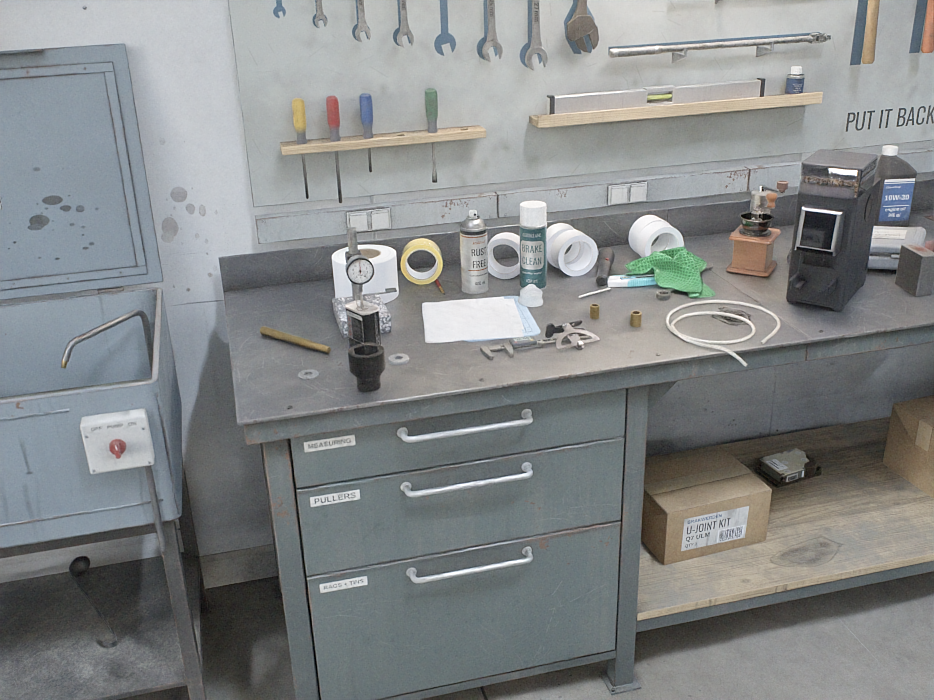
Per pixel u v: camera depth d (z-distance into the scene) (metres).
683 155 2.656
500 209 2.570
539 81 2.475
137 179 2.304
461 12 2.360
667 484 2.547
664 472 2.602
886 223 2.739
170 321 2.509
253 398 1.922
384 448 1.977
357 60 2.344
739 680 2.433
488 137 2.500
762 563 2.495
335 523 2.019
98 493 1.974
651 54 2.480
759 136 2.691
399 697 2.253
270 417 1.849
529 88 2.476
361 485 1.998
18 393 2.401
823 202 2.147
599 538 2.209
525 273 2.383
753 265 2.445
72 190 2.277
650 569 2.487
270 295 2.429
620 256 2.611
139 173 2.301
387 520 2.048
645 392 2.087
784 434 3.082
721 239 2.712
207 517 2.761
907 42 2.689
